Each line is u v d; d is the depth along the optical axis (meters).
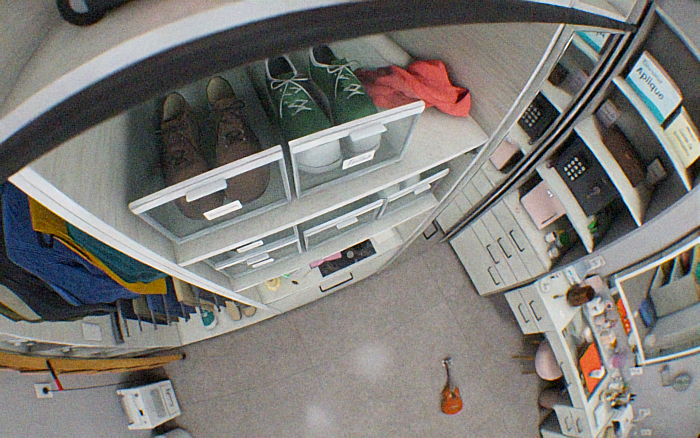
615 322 0.831
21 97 0.124
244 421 1.466
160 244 0.408
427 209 0.897
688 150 0.297
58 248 0.457
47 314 0.458
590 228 0.878
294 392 1.602
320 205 0.502
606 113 0.778
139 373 1.542
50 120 0.107
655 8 0.246
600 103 0.793
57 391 0.733
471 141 0.575
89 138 0.280
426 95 0.580
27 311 0.442
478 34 0.488
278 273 0.791
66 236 0.417
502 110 0.512
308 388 1.617
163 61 0.121
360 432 1.407
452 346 1.707
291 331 1.855
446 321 1.821
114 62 0.144
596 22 0.233
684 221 0.425
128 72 0.117
